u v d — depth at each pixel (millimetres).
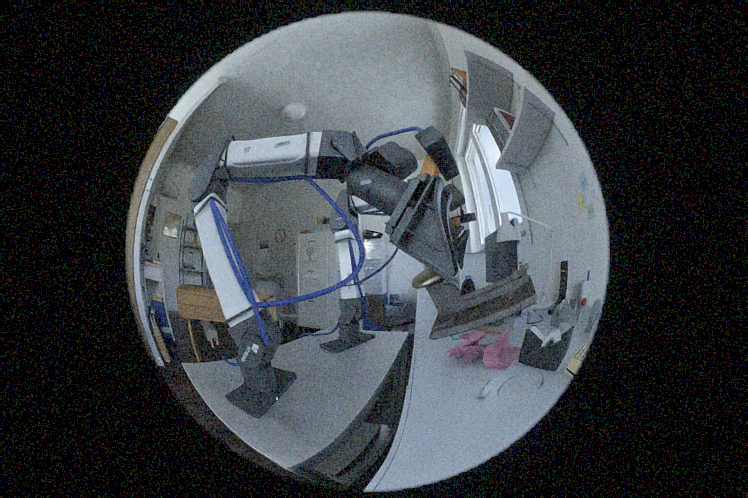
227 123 1547
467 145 1944
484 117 691
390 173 307
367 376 346
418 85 1446
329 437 128
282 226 3726
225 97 873
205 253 205
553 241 496
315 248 2946
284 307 3245
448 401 171
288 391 245
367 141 2826
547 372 79
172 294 1748
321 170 310
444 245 226
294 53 639
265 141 247
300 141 260
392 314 2681
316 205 3582
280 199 3832
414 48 679
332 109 1989
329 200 312
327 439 122
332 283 2822
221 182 270
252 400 161
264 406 159
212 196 202
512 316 521
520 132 383
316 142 261
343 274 585
